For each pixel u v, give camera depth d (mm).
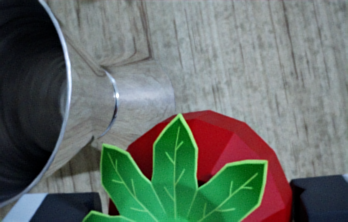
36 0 114
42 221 81
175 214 75
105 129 155
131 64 179
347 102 174
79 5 206
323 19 177
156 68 190
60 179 206
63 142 108
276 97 181
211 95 189
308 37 179
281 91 181
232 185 69
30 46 145
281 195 77
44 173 106
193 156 70
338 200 80
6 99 147
